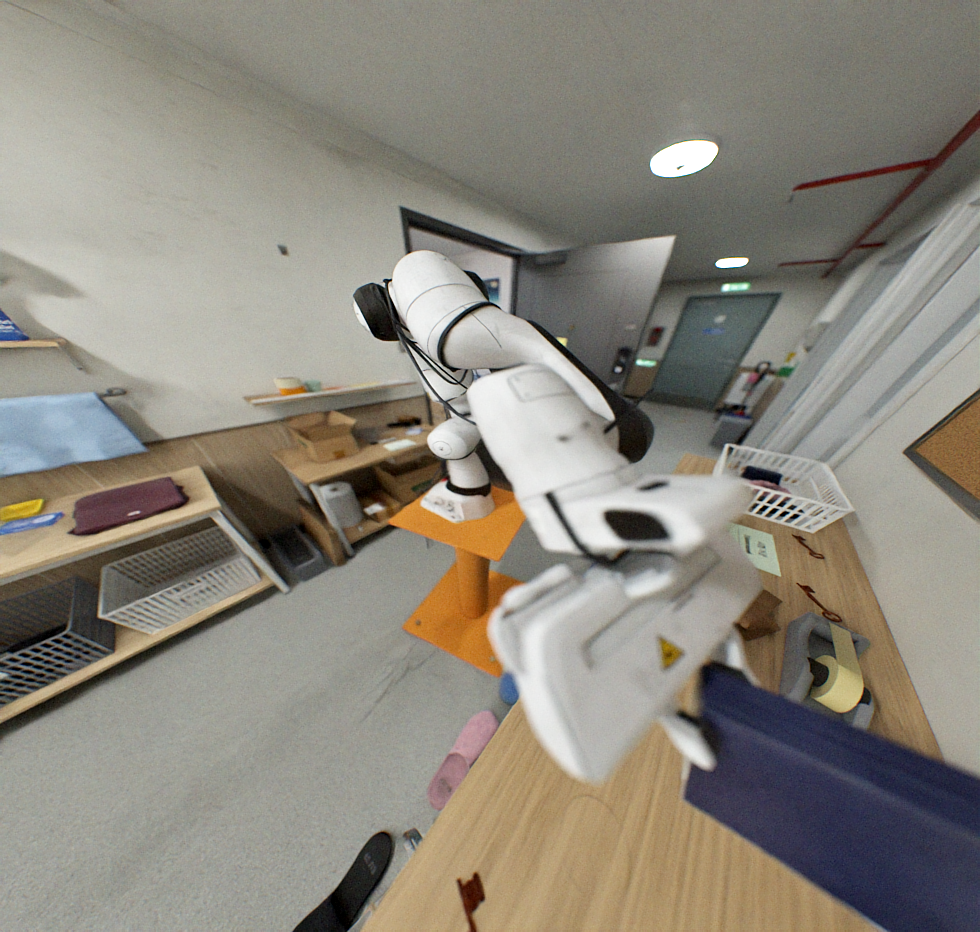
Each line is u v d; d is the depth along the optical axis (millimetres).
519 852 231
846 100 885
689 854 232
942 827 106
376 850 661
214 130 850
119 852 663
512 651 131
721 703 148
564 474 164
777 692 339
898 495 550
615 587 154
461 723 893
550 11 659
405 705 932
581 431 174
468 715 912
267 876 639
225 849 670
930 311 1145
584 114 971
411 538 1665
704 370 4322
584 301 1876
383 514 1595
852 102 892
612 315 1829
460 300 296
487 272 3333
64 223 748
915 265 1156
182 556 1225
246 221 977
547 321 2078
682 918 207
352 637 1130
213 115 837
